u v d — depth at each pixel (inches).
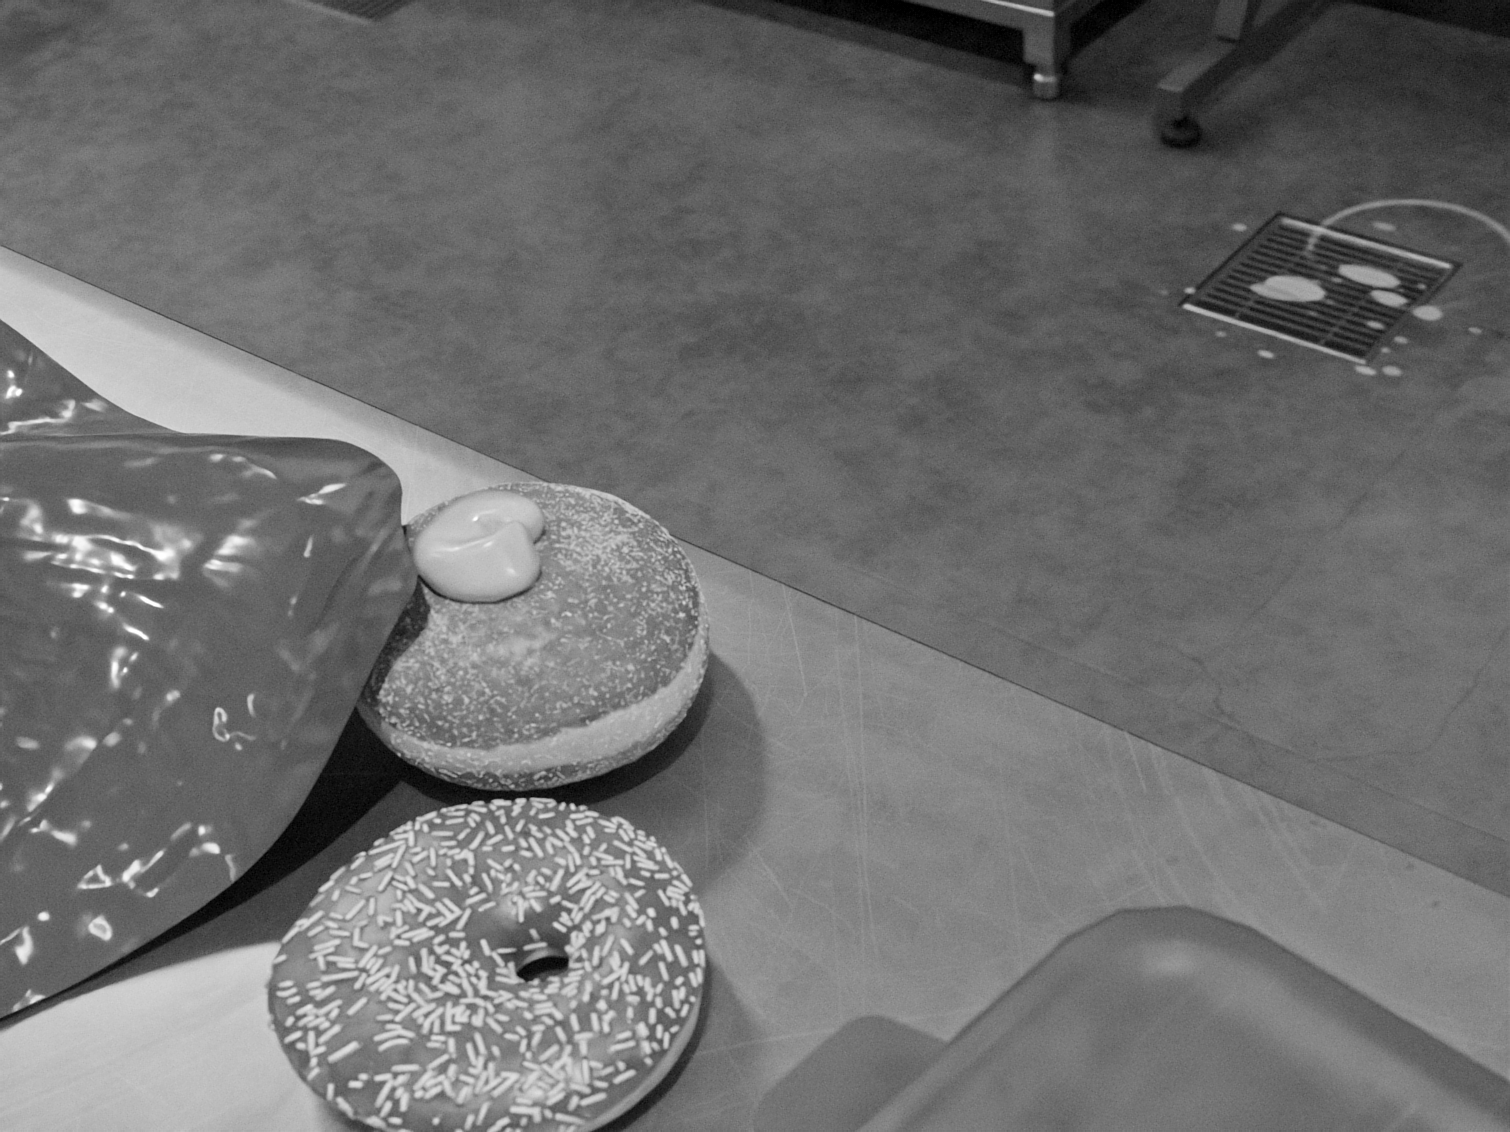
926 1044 14.14
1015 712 20.73
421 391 83.19
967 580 71.98
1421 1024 17.64
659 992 17.37
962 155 92.02
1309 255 83.95
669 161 94.11
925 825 19.79
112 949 19.44
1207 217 86.61
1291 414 76.76
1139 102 93.79
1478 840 61.59
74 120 102.49
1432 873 18.77
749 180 92.26
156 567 21.48
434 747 19.48
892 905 19.13
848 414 79.38
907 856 19.53
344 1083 17.11
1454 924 18.35
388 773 20.99
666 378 82.20
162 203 95.86
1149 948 14.55
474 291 88.02
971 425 78.15
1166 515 73.40
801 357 82.32
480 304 87.27
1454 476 73.39
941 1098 13.81
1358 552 71.05
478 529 19.46
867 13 102.40
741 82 98.68
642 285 87.10
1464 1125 13.33
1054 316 82.64
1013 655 69.10
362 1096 17.02
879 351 82.10
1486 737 64.46
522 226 91.36
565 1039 17.01
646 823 20.16
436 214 92.79
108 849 20.28
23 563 21.38
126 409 26.02
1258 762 64.64
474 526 19.49
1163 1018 14.18
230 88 103.30
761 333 83.77
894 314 83.81
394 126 98.91
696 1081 17.95
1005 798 19.93
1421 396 76.77
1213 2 99.77
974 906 19.03
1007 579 71.81
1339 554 71.08
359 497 21.50
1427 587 69.49
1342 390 77.48
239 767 20.32
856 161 92.53
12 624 21.40
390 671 19.25
